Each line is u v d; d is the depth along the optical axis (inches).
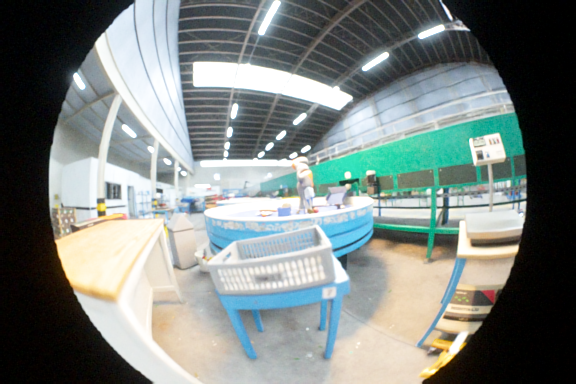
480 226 9.02
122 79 73.00
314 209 65.23
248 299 18.92
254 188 351.21
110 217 32.94
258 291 18.93
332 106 682.98
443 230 39.52
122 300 3.68
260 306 18.77
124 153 295.66
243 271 19.31
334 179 111.05
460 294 10.21
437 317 9.31
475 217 12.94
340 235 38.97
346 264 64.69
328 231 37.33
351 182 113.31
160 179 729.80
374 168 78.34
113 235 13.40
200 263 65.18
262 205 111.63
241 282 19.16
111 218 32.43
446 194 41.23
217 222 43.00
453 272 18.16
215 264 19.43
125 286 5.59
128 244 12.33
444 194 42.27
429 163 47.41
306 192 62.35
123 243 11.97
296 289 18.73
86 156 105.78
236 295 19.43
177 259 63.95
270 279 18.97
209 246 56.19
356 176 91.49
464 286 11.72
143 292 21.00
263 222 36.71
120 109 124.92
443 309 9.11
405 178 60.55
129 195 235.02
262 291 18.91
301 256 18.97
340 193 91.26
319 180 128.17
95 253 5.10
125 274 6.20
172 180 773.87
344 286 18.38
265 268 19.21
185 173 817.11
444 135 37.74
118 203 170.13
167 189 649.81
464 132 27.24
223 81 434.38
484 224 8.39
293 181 171.72
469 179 27.96
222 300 19.06
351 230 40.81
